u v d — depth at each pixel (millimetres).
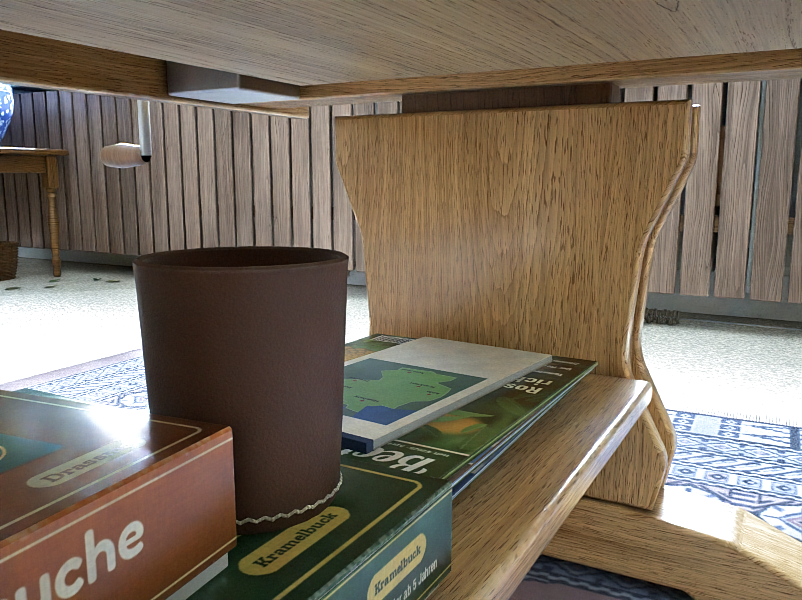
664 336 1701
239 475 237
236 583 214
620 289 602
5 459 190
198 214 2476
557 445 452
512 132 628
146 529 185
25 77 564
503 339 659
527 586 638
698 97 1675
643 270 642
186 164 2469
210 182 2428
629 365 618
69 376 1318
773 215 1635
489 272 657
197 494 203
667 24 350
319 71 502
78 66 603
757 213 1651
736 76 564
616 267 601
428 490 279
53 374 1331
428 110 685
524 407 460
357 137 703
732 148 1656
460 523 349
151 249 2609
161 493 189
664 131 569
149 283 233
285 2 308
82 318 1909
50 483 175
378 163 696
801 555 606
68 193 2783
